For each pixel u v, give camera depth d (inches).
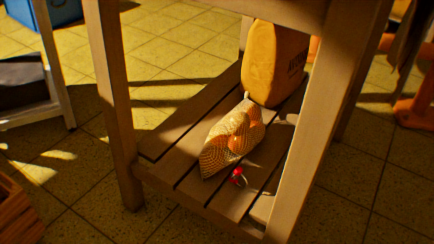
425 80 56.86
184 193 33.28
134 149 36.67
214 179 34.83
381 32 41.93
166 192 35.67
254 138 36.20
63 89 48.61
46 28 42.07
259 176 35.44
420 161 52.43
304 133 20.12
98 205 43.17
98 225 40.80
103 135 53.83
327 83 17.46
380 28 41.74
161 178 34.56
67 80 65.93
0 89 46.18
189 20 91.95
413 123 58.41
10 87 46.75
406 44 30.04
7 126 47.64
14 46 76.69
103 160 49.53
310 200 45.58
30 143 51.37
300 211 24.29
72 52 75.09
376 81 71.71
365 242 40.50
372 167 51.00
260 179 35.12
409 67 23.61
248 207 32.31
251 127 37.79
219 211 31.72
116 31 27.29
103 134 54.02
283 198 24.42
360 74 46.72
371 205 45.16
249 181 34.84
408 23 22.37
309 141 20.23
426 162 52.29
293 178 22.71
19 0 81.37
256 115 39.04
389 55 26.36
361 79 47.03
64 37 81.03
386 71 75.62
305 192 22.78
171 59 74.28
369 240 40.73
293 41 39.67
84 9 25.75
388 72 75.31
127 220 41.68
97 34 26.51
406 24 22.25
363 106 63.90
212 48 79.35
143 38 81.95
